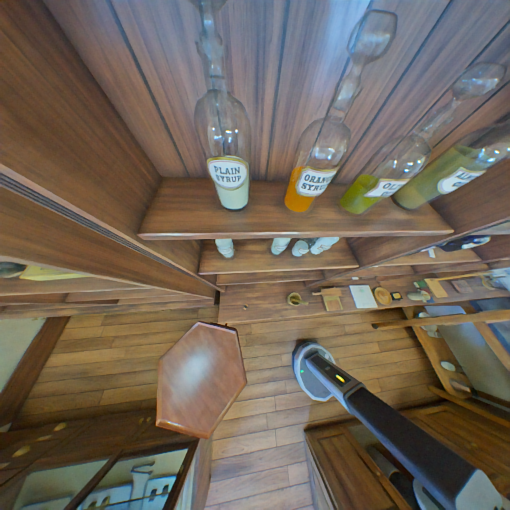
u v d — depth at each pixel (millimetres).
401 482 983
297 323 1693
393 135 233
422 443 482
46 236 162
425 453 456
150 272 333
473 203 252
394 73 167
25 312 790
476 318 942
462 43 149
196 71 156
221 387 829
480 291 1149
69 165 129
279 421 1263
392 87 179
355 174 302
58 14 120
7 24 96
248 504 1028
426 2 127
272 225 236
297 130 217
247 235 228
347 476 861
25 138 103
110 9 120
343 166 281
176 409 766
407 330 1770
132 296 632
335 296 986
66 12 120
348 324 1741
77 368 1312
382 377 1499
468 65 164
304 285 1032
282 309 932
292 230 235
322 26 135
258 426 1235
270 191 282
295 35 139
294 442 1206
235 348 932
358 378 1475
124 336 1470
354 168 288
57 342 1392
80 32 129
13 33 99
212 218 232
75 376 1284
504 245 543
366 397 727
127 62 147
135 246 213
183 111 187
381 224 264
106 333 1468
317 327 1691
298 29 136
